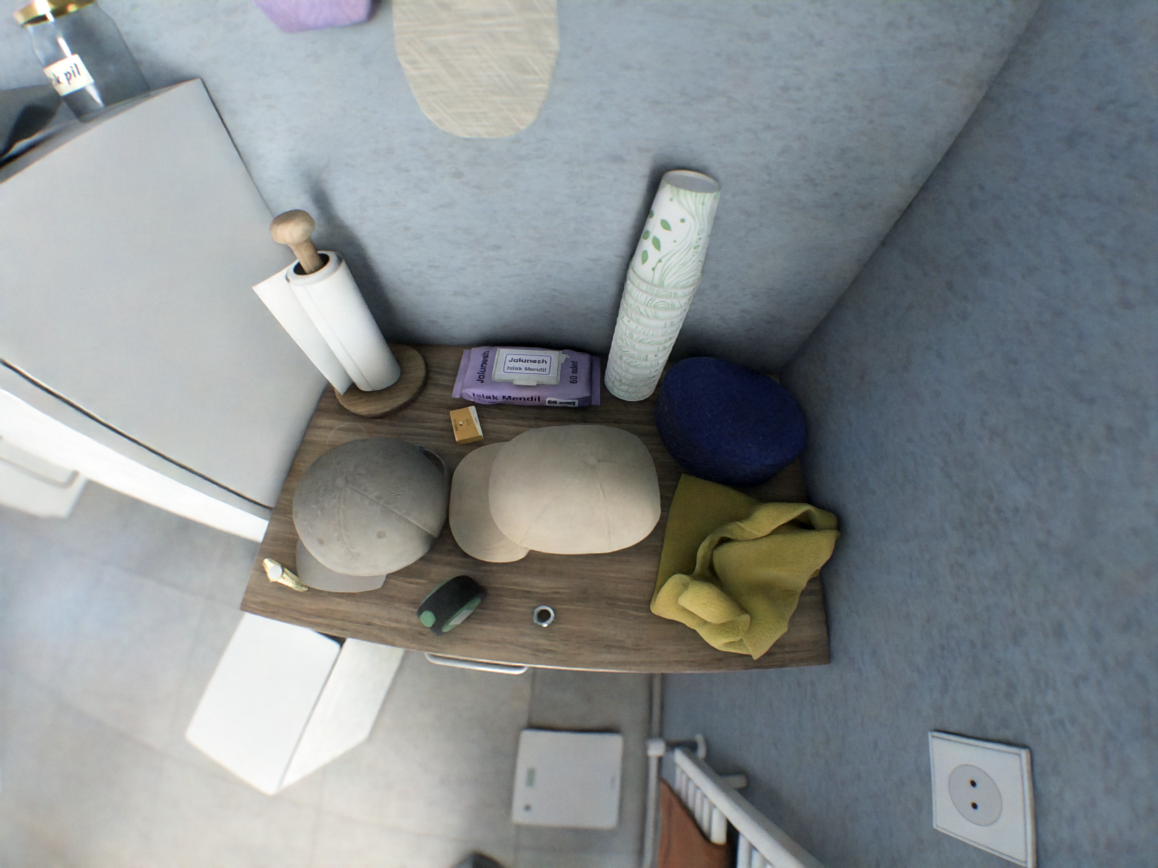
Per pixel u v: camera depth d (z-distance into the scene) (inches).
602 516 14.56
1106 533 5.63
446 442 20.54
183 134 9.73
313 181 14.19
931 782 8.02
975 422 10.08
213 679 23.69
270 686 24.19
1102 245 5.78
